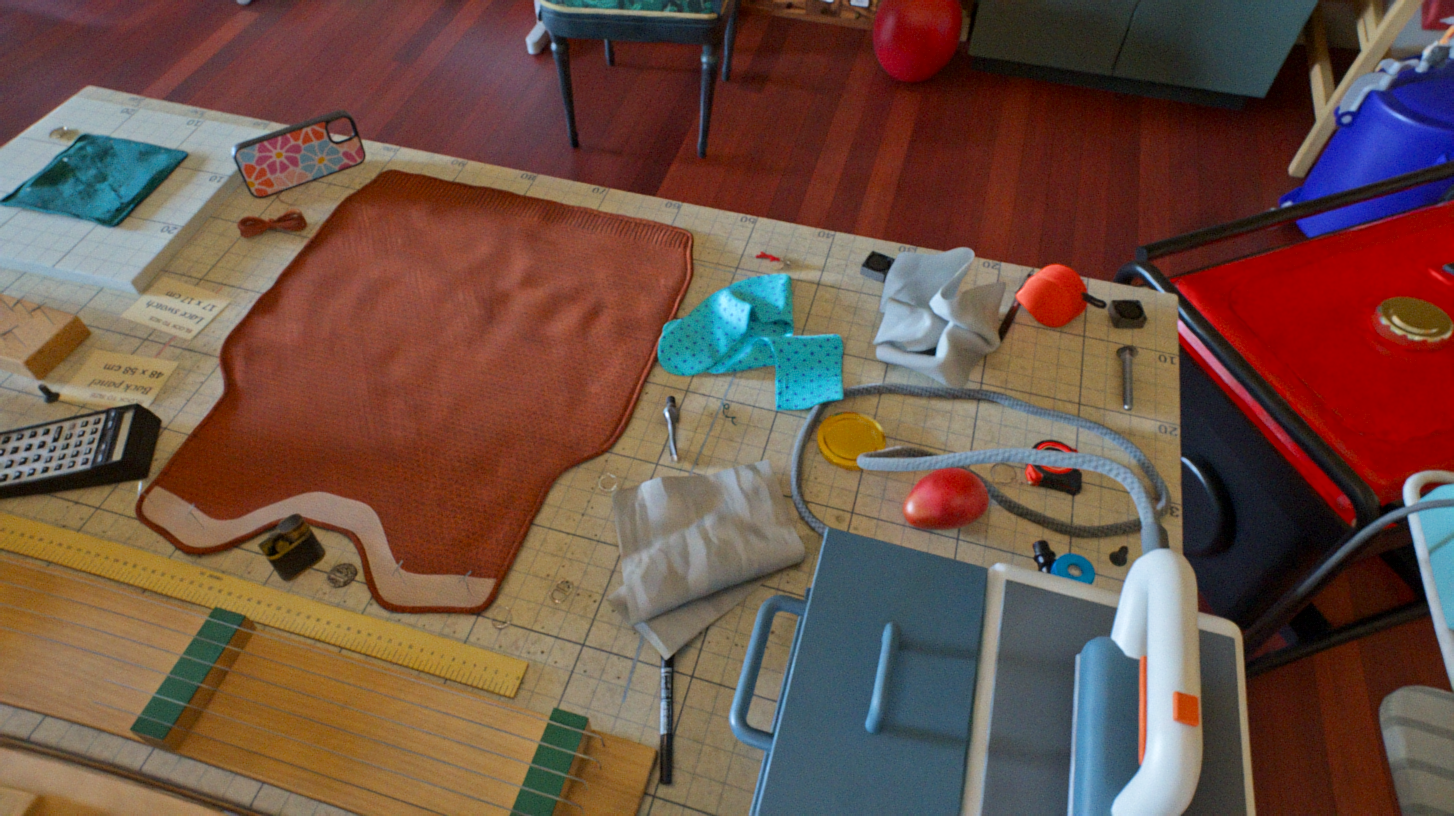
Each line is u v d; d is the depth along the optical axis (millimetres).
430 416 963
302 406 972
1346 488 1209
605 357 1015
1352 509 1277
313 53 2886
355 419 962
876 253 1103
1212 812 563
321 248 1124
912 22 2562
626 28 2254
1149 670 515
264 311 1058
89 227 1128
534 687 788
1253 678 1625
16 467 912
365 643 809
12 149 1221
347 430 953
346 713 764
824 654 628
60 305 1074
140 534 884
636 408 975
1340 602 1714
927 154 2554
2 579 844
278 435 949
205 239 1144
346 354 1017
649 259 1109
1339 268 1495
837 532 686
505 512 890
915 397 982
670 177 2501
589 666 799
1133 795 499
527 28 2972
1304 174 2469
